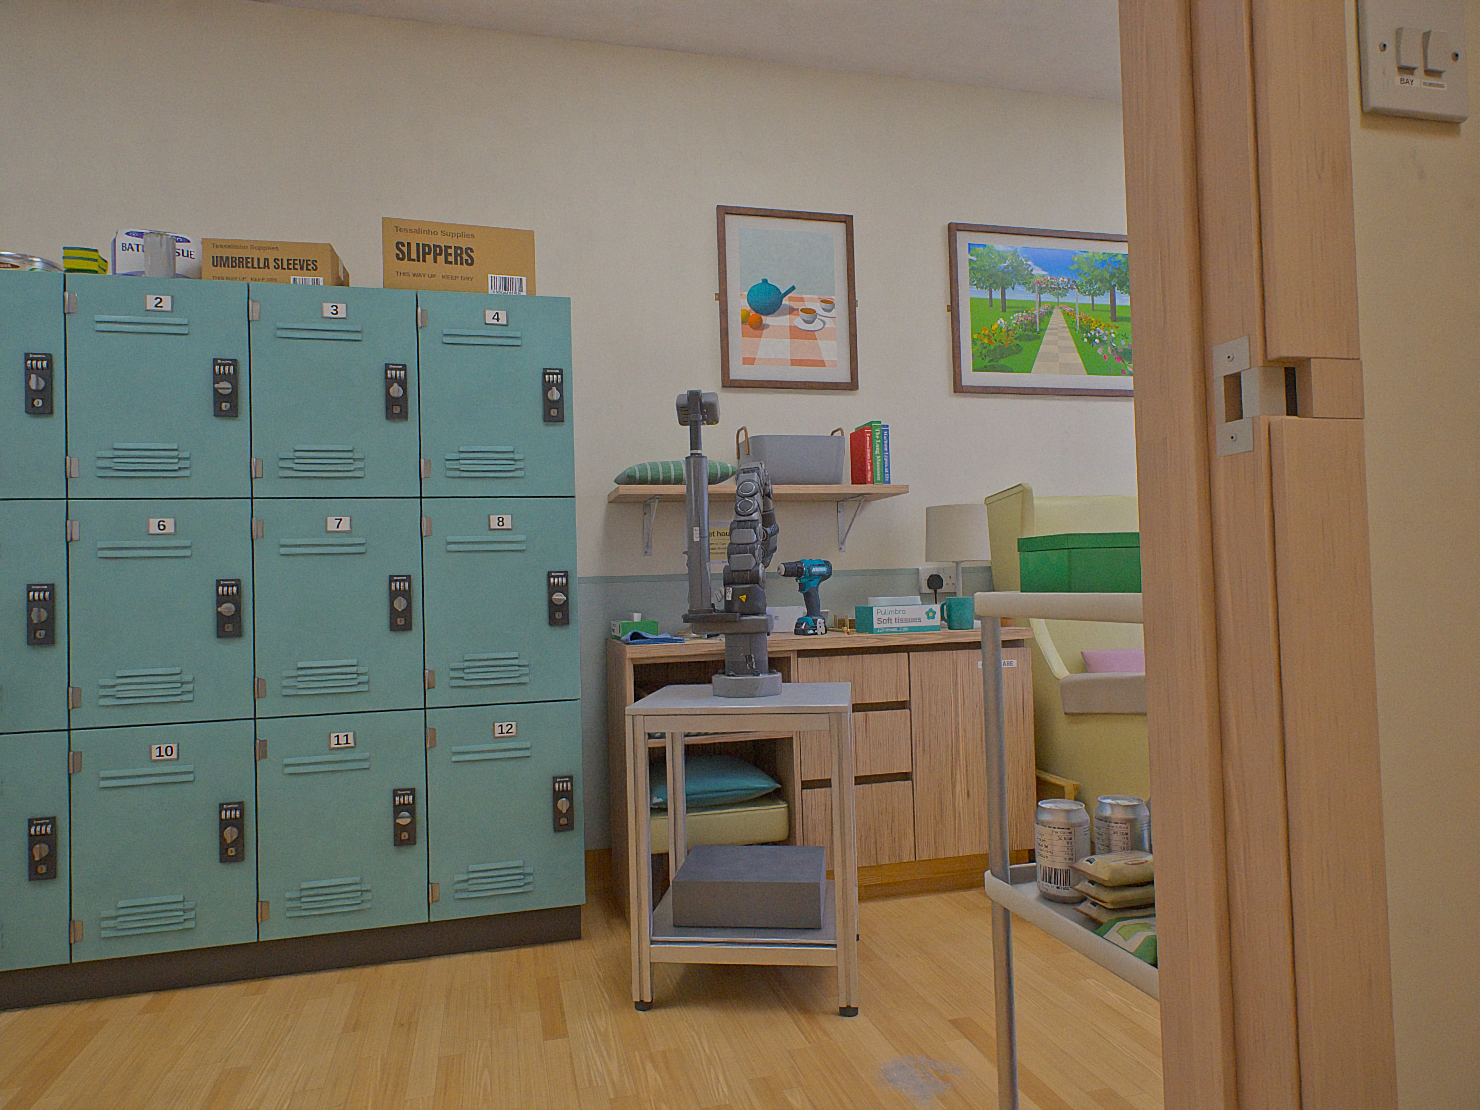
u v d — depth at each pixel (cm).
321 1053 189.2
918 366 321.1
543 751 241.3
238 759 223.7
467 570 238.2
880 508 315.8
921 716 270.3
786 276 309.3
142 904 217.3
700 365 302.0
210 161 268.2
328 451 231.0
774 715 201.4
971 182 328.5
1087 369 336.5
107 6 263.1
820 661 263.3
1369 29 64.3
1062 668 291.5
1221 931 65.2
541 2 276.5
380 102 280.3
